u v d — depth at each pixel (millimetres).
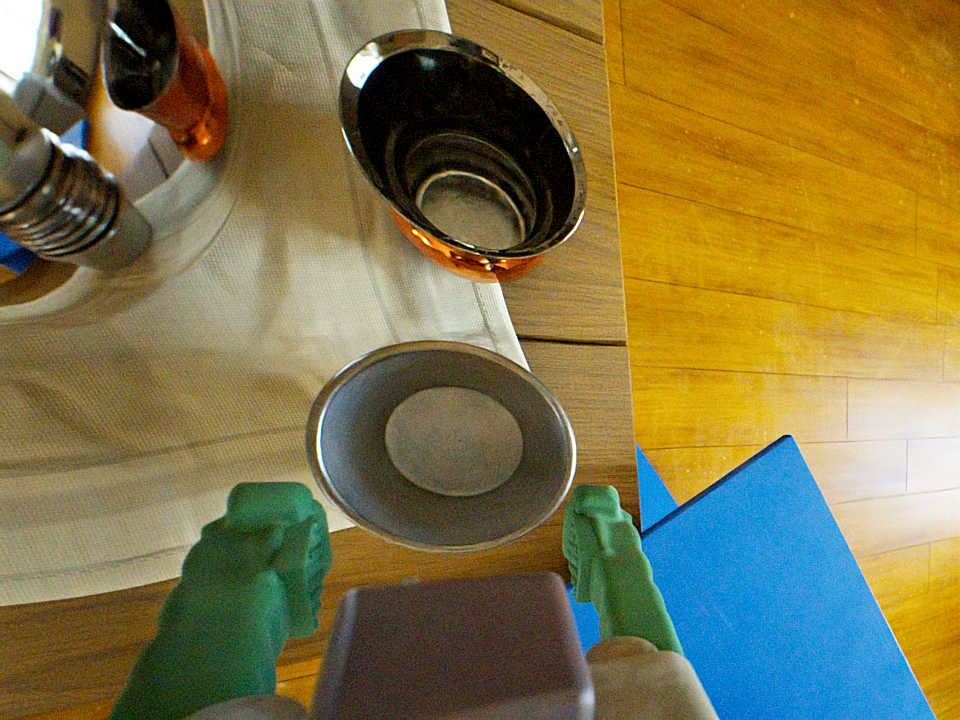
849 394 1443
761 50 1151
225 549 127
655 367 1117
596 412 340
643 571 167
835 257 1348
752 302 1228
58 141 124
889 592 1659
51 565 220
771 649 414
